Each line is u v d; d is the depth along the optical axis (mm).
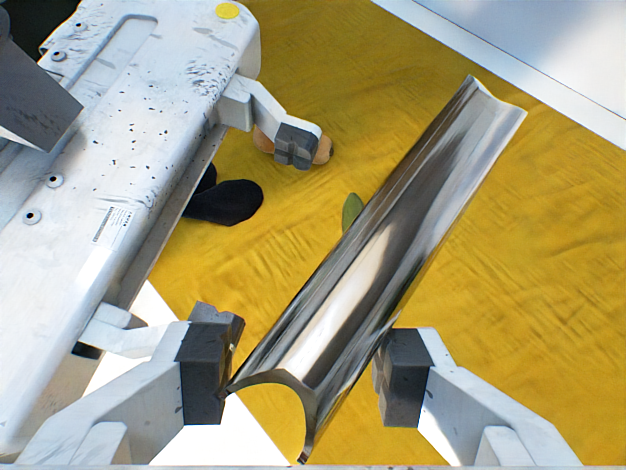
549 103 700
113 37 175
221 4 185
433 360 89
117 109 157
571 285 549
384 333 84
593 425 472
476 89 107
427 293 554
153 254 165
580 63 673
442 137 99
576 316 530
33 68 132
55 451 61
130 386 75
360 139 682
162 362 82
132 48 173
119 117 155
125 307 155
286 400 500
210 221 610
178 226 621
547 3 652
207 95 165
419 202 90
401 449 469
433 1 810
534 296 545
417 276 88
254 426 489
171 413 84
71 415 67
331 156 669
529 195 617
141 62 168
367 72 754
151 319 556
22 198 141
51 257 130
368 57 772
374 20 821
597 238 579
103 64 168
